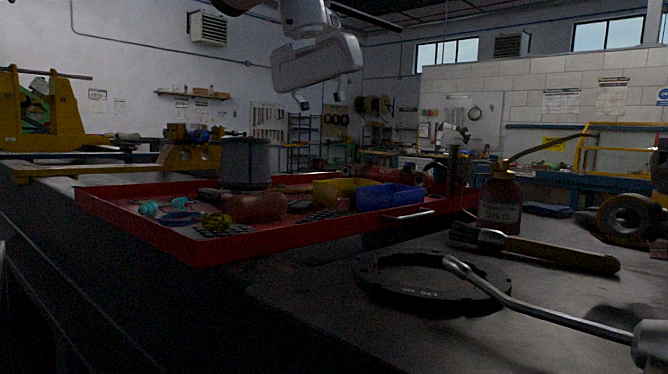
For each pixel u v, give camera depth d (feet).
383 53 38.604
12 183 5.132
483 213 2.574
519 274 1.790
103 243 2.848
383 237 3.979
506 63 17.854
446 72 19.830
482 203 2.582
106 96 24.367
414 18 32.654
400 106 37.646
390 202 2.862
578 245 2.339
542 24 29.005
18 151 9.645
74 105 10.449
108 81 24.350
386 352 1.103
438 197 4.041
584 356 1.127
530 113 17.316
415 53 36.538
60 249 3.691
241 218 2.610
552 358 1.110
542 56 16.822
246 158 3.400
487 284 1.272
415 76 36.398
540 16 29.058
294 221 2.760
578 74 15.999
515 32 30.299
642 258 2.129
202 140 5.409
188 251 1.799
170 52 26.741
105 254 2.835
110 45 24.183
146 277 2.359
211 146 5.903
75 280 3.416
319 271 1.716
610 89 15.308
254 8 30.517
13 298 6.307
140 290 2.436
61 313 2.911
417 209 2.939
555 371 1.048
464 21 32.935
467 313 1.370
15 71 9.583
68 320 2.814
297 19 2.489
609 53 15.258
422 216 2.743
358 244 4.034
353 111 40.173
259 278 1.702
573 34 28.019
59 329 2.707
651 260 2.099
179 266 2.055
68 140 10.341
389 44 38.067
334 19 2.724
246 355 1.685
